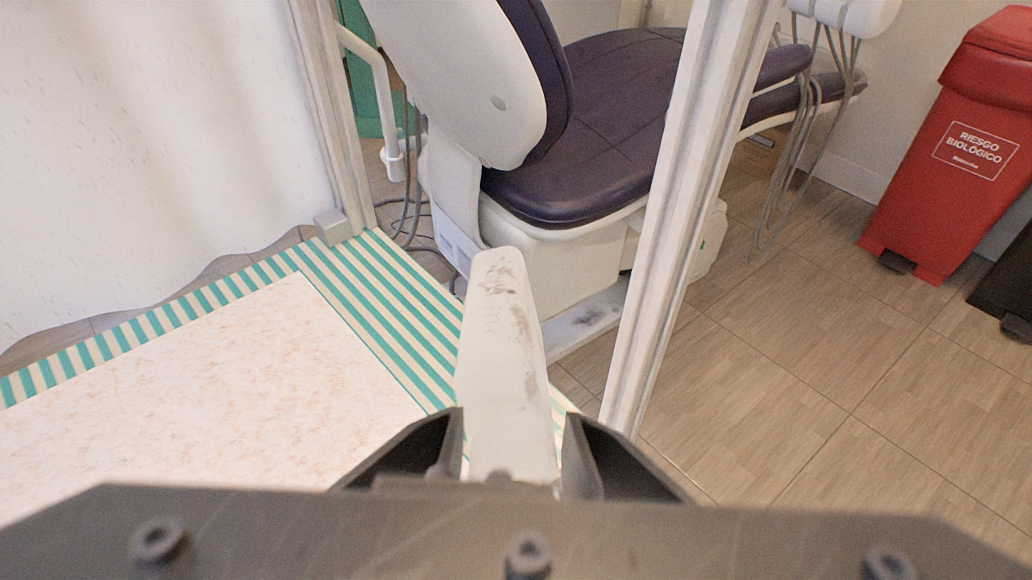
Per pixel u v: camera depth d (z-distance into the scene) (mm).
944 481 1277
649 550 61
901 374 1483
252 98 524
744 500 1238
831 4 1030
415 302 556
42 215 457
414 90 947
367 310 548
